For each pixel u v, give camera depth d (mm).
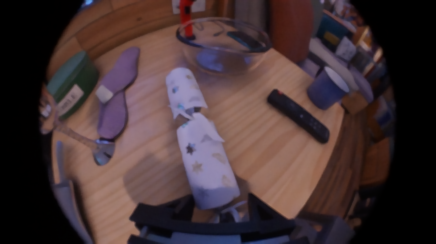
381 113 765
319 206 598
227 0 360
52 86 110
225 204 98
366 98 754
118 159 149
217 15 475
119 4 205
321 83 203
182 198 98
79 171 123
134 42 325
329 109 241
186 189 143
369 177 549
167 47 303
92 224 87
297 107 207
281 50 413
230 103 217
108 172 137
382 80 890
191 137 125
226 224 55
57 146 101
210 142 125
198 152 117
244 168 163
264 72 275
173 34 352
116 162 146
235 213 90
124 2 211
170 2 315
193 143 122
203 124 125
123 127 170
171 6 332
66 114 156
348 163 769
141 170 147
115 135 158
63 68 140
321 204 604
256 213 81
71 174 115
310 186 152
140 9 271
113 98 193
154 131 178
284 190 149
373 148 702
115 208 113
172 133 179
